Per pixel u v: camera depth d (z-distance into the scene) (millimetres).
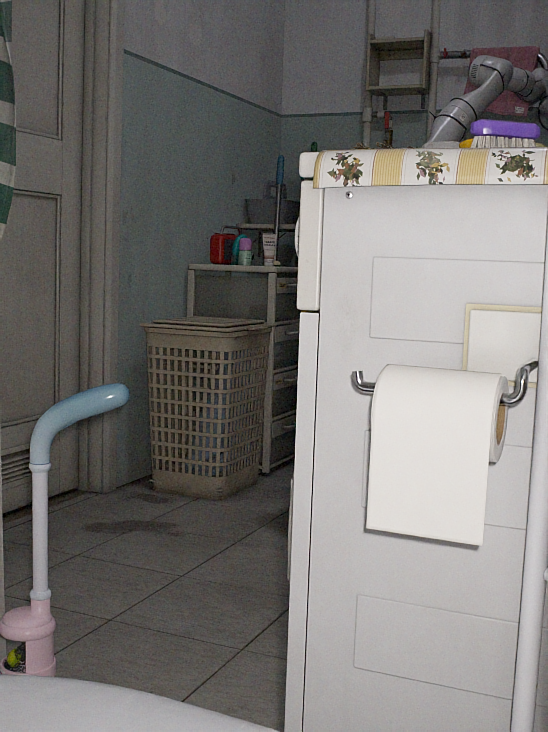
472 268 777
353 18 3742
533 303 759
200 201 3295
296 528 868
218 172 3407
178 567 2178
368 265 815
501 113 3443
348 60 3768
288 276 3968
